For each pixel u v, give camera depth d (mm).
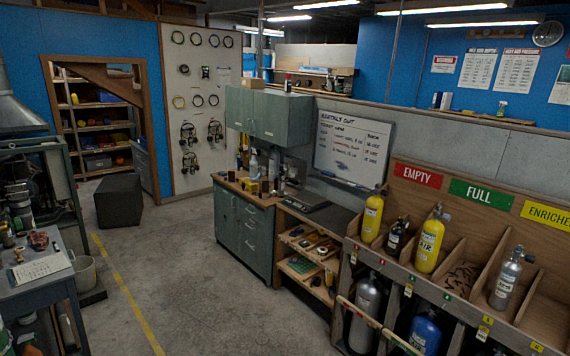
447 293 1604
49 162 2521
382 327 1993
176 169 4531
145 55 3790
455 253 1807
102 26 3414
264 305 2794
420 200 2067
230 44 4503
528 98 4102
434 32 4791
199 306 2741
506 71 4217
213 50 4358
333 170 2646
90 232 3751
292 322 2630
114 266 3186
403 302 2054
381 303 2141
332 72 6193
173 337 2428
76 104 4757
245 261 3199
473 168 1835
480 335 1507
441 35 4727
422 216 2080
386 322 1971
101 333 2427
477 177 1783
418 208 2090
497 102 4369
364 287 2106
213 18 6446
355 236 2119
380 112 2214
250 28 6075
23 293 1659
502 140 1697
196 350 2332
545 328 1442
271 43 7630
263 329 2546
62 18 3169
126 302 2740
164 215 4240
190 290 2921
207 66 4304
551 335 1405
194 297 2840
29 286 1688
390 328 1995
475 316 1520
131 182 3992
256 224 2891
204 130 4643
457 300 1572
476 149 1802
